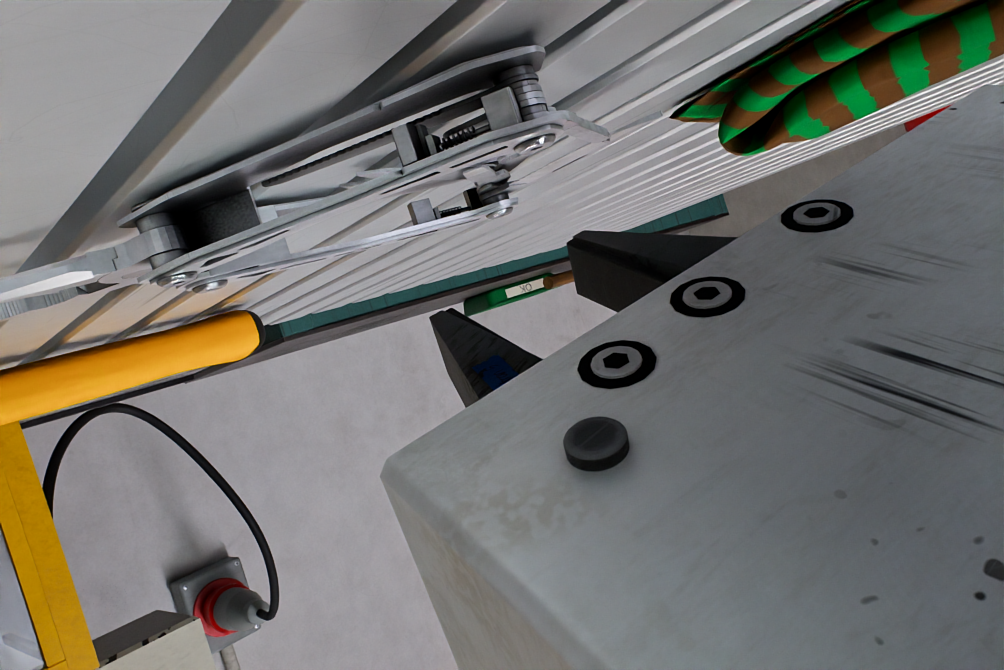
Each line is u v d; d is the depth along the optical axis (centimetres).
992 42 26.4
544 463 8.0
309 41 13.6
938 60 25.1
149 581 136.1
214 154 18.0
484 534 7.4
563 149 30.8
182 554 139.7
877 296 9.0
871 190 10.9
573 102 24.1
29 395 39.5
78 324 37.2
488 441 8.4
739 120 27.3
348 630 154.4
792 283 9.6
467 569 7.5
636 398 8.5
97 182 19.8
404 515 8.5
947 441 7.2
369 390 165.8
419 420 171.5
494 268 120.0
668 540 6.9
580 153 24.5
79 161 15.9
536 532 7.3
